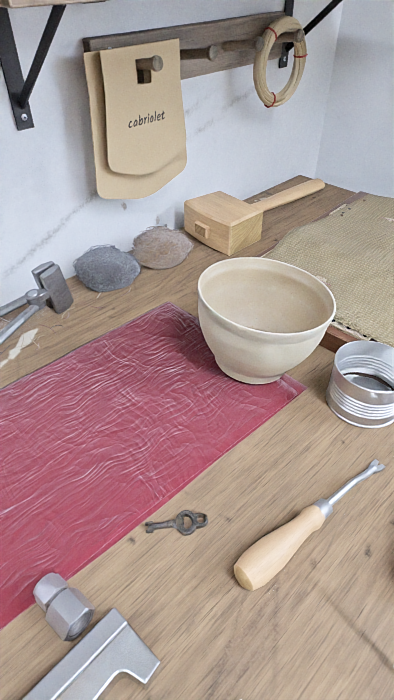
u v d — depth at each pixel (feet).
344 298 2.157
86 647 1.144
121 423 1.735
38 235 2.355
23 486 1.537
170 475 1.563
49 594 1.213
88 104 2.218
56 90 2.083
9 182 2.127
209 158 2.950
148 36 2.195
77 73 2.114
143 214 2.781
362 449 1.648
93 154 2.360
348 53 3.274
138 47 2.033
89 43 2.025
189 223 2.824
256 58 2.571
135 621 1.237
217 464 1.605
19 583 1.304
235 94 2.851
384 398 1.612
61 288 2.202
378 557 1.360
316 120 3.564
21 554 1.366
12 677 1.147
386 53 3.103
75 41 2.043
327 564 1.345
